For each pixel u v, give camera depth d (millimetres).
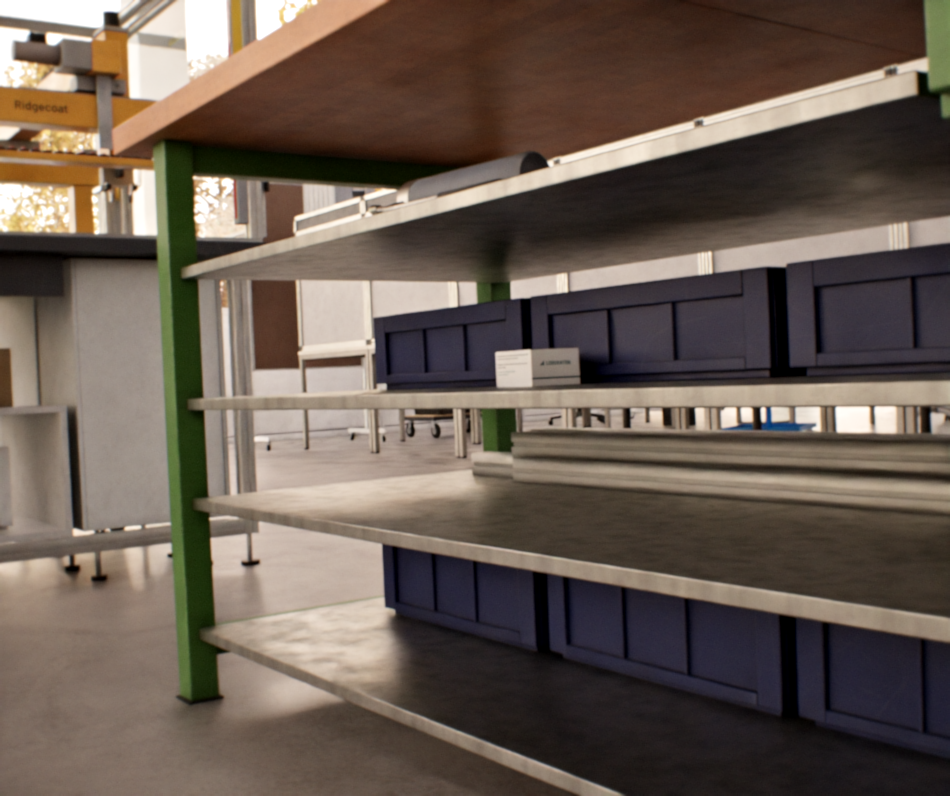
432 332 1763
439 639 1698
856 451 1367
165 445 3160
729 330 1282
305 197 8740
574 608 1522
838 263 1148
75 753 1602
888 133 894
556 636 1544
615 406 1024
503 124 1833
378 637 1728
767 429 7115
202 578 1851
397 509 1564
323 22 1320
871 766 1078
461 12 1255
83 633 2410
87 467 3034
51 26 4110
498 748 1192
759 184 1127
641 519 1346
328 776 1472
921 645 1093
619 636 1451
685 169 1024
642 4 1253
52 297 3161
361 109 1687
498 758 1193
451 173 1381
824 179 1112
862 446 1360
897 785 1025
